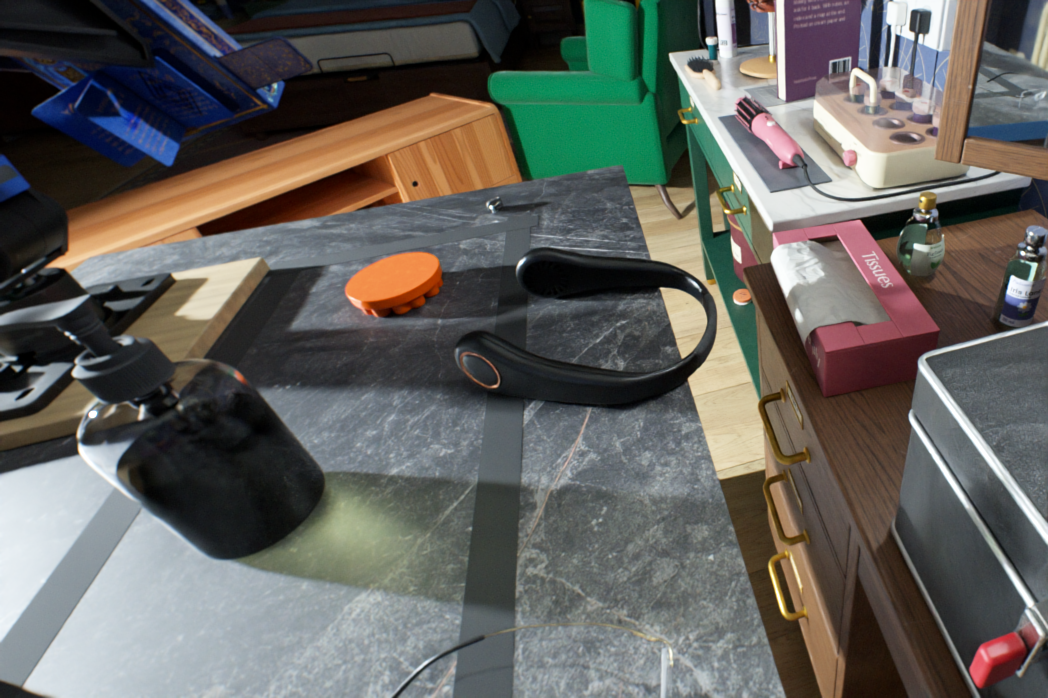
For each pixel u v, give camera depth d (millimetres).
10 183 420
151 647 296
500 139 2101
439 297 553
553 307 532
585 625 296
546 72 2042
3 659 293
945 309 622
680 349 1654
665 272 531
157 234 1326
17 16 202
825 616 668
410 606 308
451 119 1946
